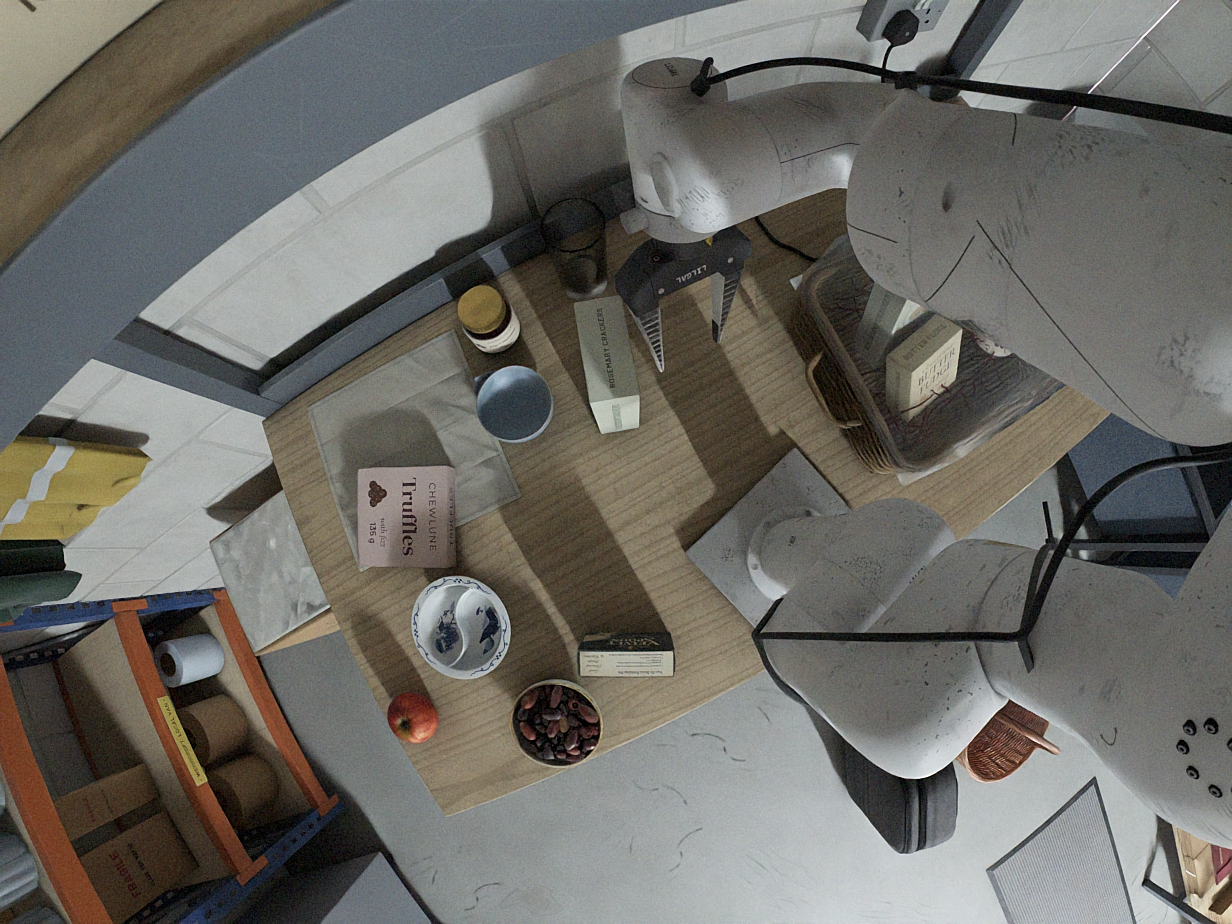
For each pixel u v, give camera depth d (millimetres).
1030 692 192
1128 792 1360
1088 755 1398
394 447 685
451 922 1376
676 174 266
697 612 652
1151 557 1217
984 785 1407
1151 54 829
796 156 266
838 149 272
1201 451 1213
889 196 157
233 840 952
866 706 241
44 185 64
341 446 688
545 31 87
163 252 82
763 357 694
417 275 696
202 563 1183
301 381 677
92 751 943
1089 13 662
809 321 615
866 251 181
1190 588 108
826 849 1399
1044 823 1366
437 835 1428
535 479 678
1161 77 842
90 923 508
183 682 1210
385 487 642
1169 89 841
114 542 787
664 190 282
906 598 276
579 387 693
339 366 704
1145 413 101
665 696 638
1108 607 163
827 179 289
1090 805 1359
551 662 646
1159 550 1090
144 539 862
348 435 689
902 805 1025
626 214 386
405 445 685
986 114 130
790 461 661
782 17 509
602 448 681
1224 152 74
